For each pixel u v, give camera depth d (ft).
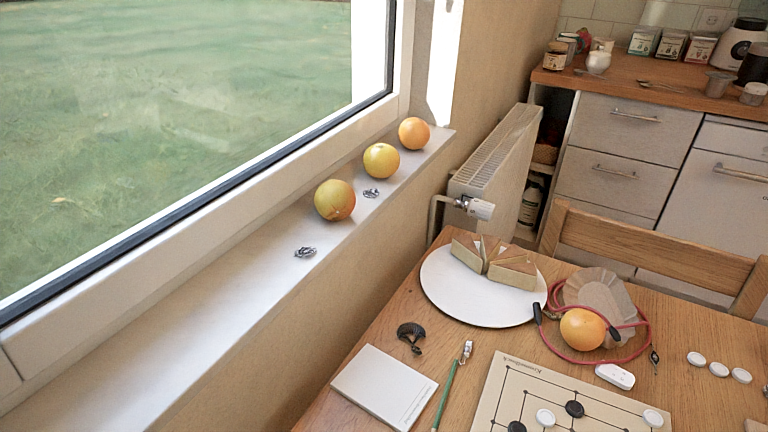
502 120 5.252
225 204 2.273
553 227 3.503
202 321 2.088
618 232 3.334
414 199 3.750
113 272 1.830
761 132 4.995
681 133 5.366
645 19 6.628
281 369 2.592
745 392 2.582
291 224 2.735
